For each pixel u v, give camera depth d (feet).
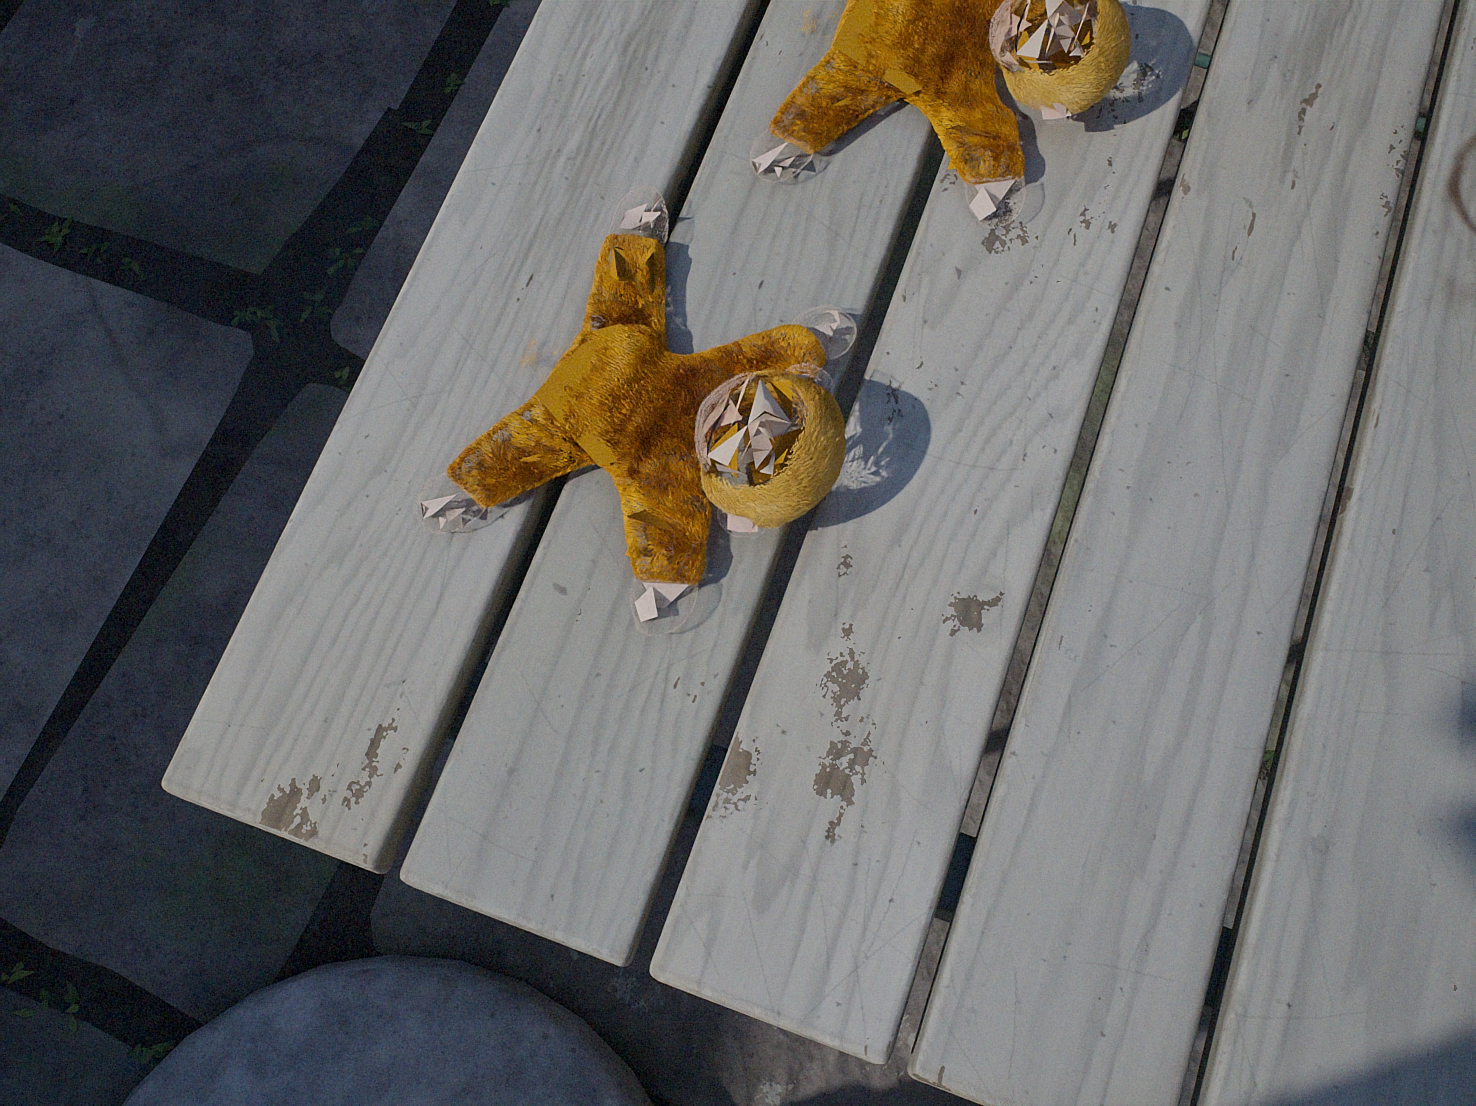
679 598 1.472
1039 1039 1.325
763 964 1.352
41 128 4.483
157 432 4.133
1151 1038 1.323
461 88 4.504
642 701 1.437
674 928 1.364
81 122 4.488
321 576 1.488
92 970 3.645
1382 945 1.346
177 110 4.496
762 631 3.900
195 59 4.558
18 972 3.642
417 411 1.547
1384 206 1.607
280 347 4.217
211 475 4.087
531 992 3.521
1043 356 1.554
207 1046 3.390
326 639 1.465
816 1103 3.507
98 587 3.982
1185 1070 1.315
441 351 1.570
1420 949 1.344
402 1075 3.342
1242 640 1.446
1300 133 1.640
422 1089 3.329
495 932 3.655
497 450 1.497
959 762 1.411
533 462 1.500
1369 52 1.674
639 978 3.611
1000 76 1.674
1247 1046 1.319
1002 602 1.464
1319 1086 1.307
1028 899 1.367
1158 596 1.463
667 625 1.463
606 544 1.493
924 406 1.537
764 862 1.383
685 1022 3.575
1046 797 1.398
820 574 1.478
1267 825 1.400
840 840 1.388
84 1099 3.541
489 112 1.673
